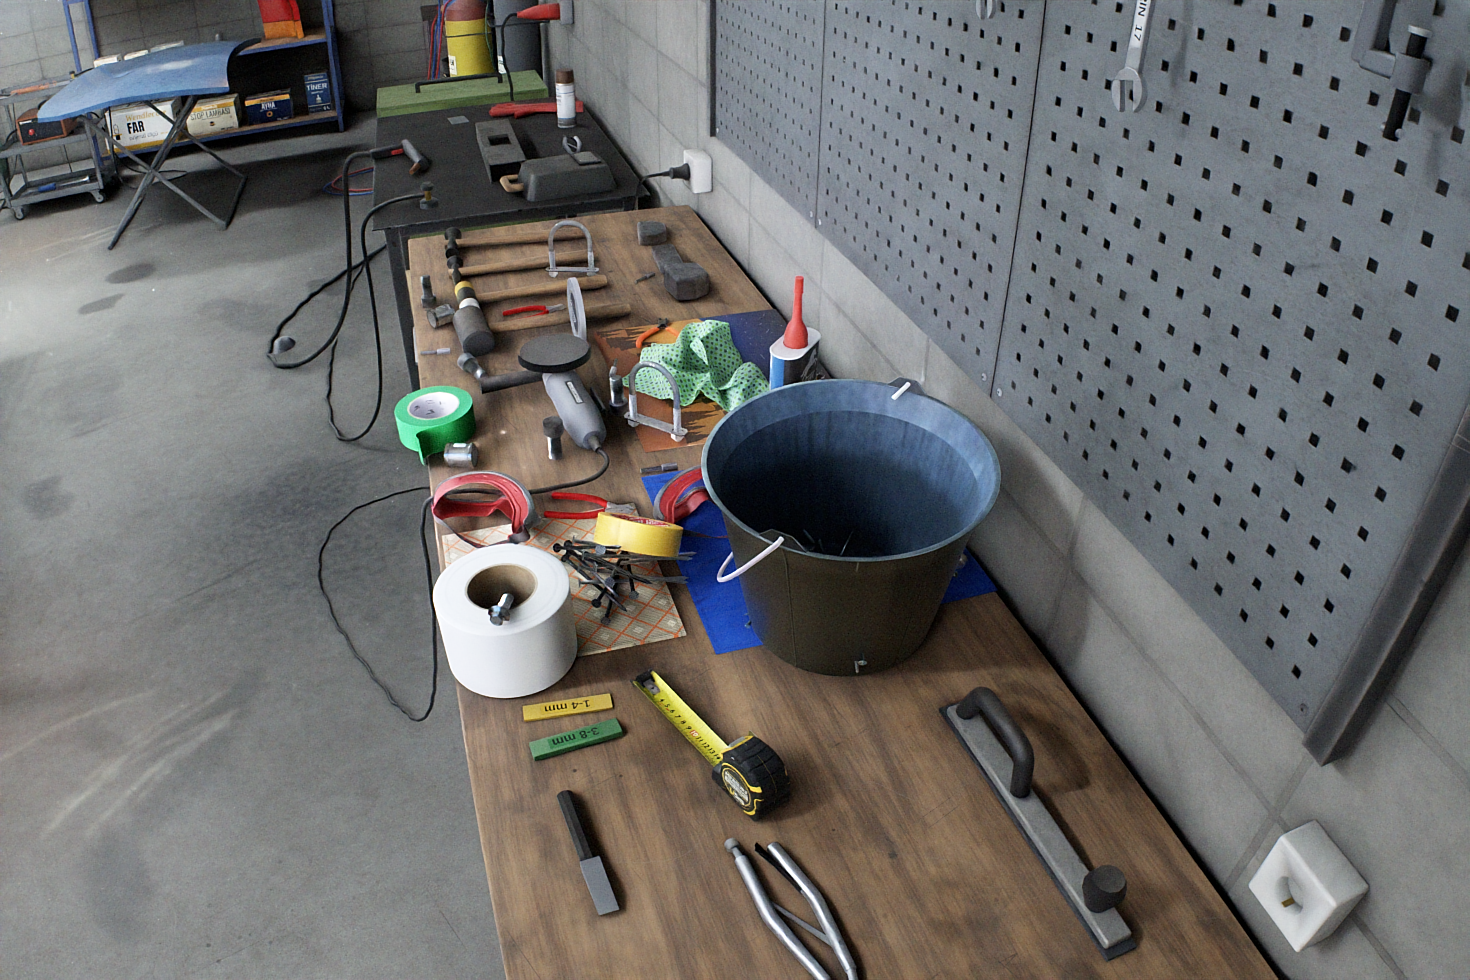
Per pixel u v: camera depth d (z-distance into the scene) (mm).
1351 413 669
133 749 2071
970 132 1127
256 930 1722
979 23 1054
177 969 1631
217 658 2329
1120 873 851
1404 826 673
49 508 2826
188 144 6256
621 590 1268
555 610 1087
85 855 1820
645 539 1224
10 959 1590
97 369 3580
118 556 2643
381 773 2065
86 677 2247
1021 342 1114
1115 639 1057
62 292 4231
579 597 1257
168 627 2412
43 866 1783
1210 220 780
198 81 4206
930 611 1114
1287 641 770
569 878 925
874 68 1329
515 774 1030
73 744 2067
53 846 1828
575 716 1099
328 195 5156
